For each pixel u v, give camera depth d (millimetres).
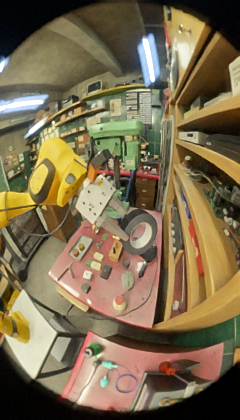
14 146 2604
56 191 264
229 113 85
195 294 167
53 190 243
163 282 1147
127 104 1915
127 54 1013
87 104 2221
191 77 181
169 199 834
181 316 167
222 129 205
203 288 171
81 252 626
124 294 440
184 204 431
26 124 2895
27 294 383
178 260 408
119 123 548
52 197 251
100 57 876
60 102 2154
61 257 582
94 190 261
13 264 944
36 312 308
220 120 143
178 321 169
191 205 292
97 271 536
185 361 110
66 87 1845
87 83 1876
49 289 973
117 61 1174
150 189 1854
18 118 1764
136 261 587
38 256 1338
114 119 2249
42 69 673
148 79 1569
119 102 2043
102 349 206
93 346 186
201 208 275
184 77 218
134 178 1308
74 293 420
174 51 204
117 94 1943
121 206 333
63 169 232
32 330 205
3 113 874
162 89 1605
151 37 320
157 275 509
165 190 899
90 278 483
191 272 213
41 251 1430
